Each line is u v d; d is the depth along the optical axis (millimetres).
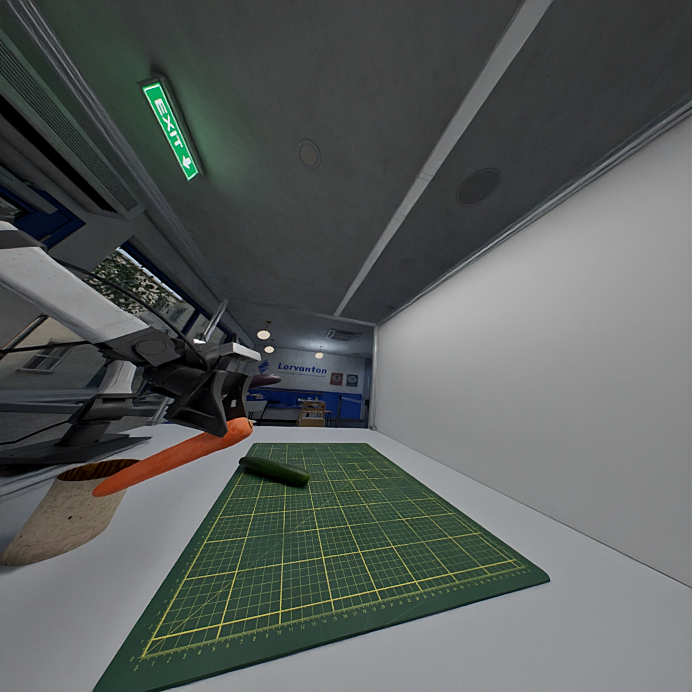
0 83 586
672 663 154
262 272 1909
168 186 1124
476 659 147
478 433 507
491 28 576
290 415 4351
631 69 626
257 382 442
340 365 5804
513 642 160
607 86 663
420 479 463
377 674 135
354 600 181
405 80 682
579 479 324
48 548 201
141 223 1312
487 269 618
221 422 249
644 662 153
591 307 366
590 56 609
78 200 951
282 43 628
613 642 165
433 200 1089
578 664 149
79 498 222
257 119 812
